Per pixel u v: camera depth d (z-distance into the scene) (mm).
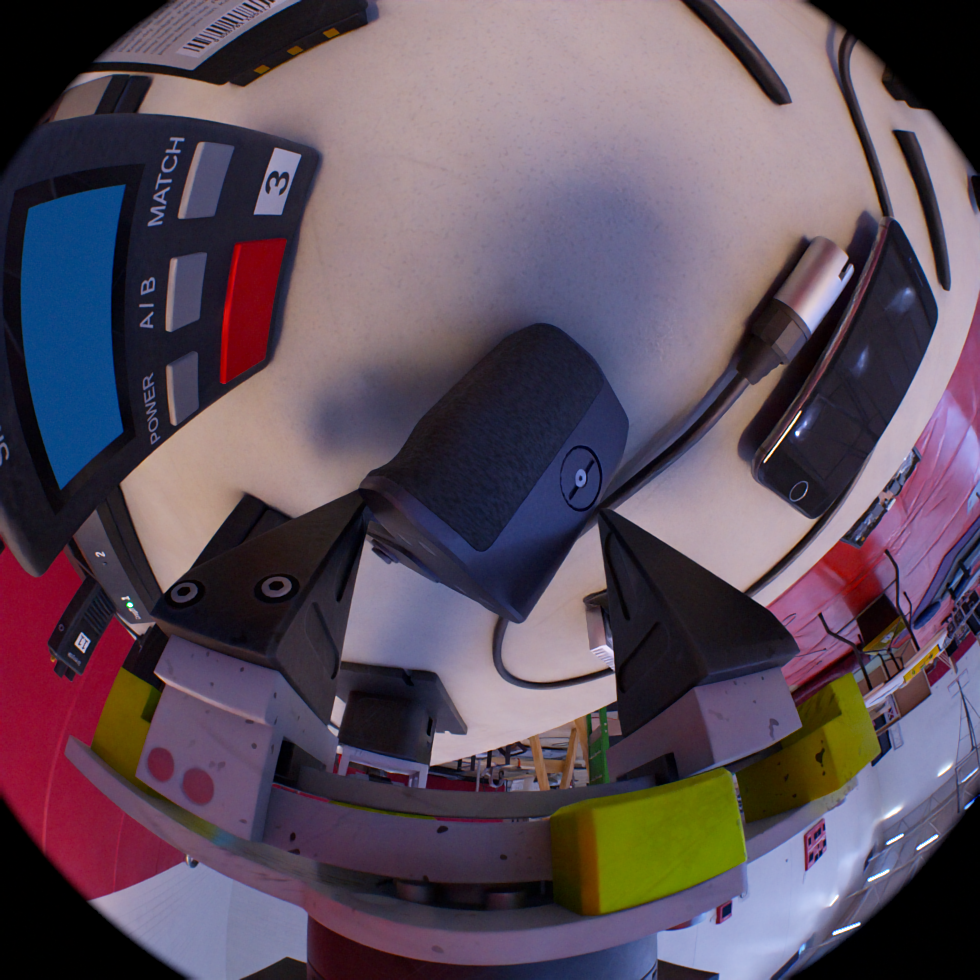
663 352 107
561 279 97
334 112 62
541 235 89
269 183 59
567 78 54
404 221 88
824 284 66
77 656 137
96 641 172
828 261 61
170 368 60
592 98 58
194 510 174
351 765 682
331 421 132
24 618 197
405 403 126
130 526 191
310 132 65
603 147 69
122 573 187
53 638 112
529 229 88
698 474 135
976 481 720
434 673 260
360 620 221
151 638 85
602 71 50
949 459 731
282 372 120
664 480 138
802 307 74
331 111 61
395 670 262
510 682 250
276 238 78
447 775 4304
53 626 294
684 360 108
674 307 97
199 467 152
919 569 1280
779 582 177
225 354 82
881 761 7554
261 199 60
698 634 50
